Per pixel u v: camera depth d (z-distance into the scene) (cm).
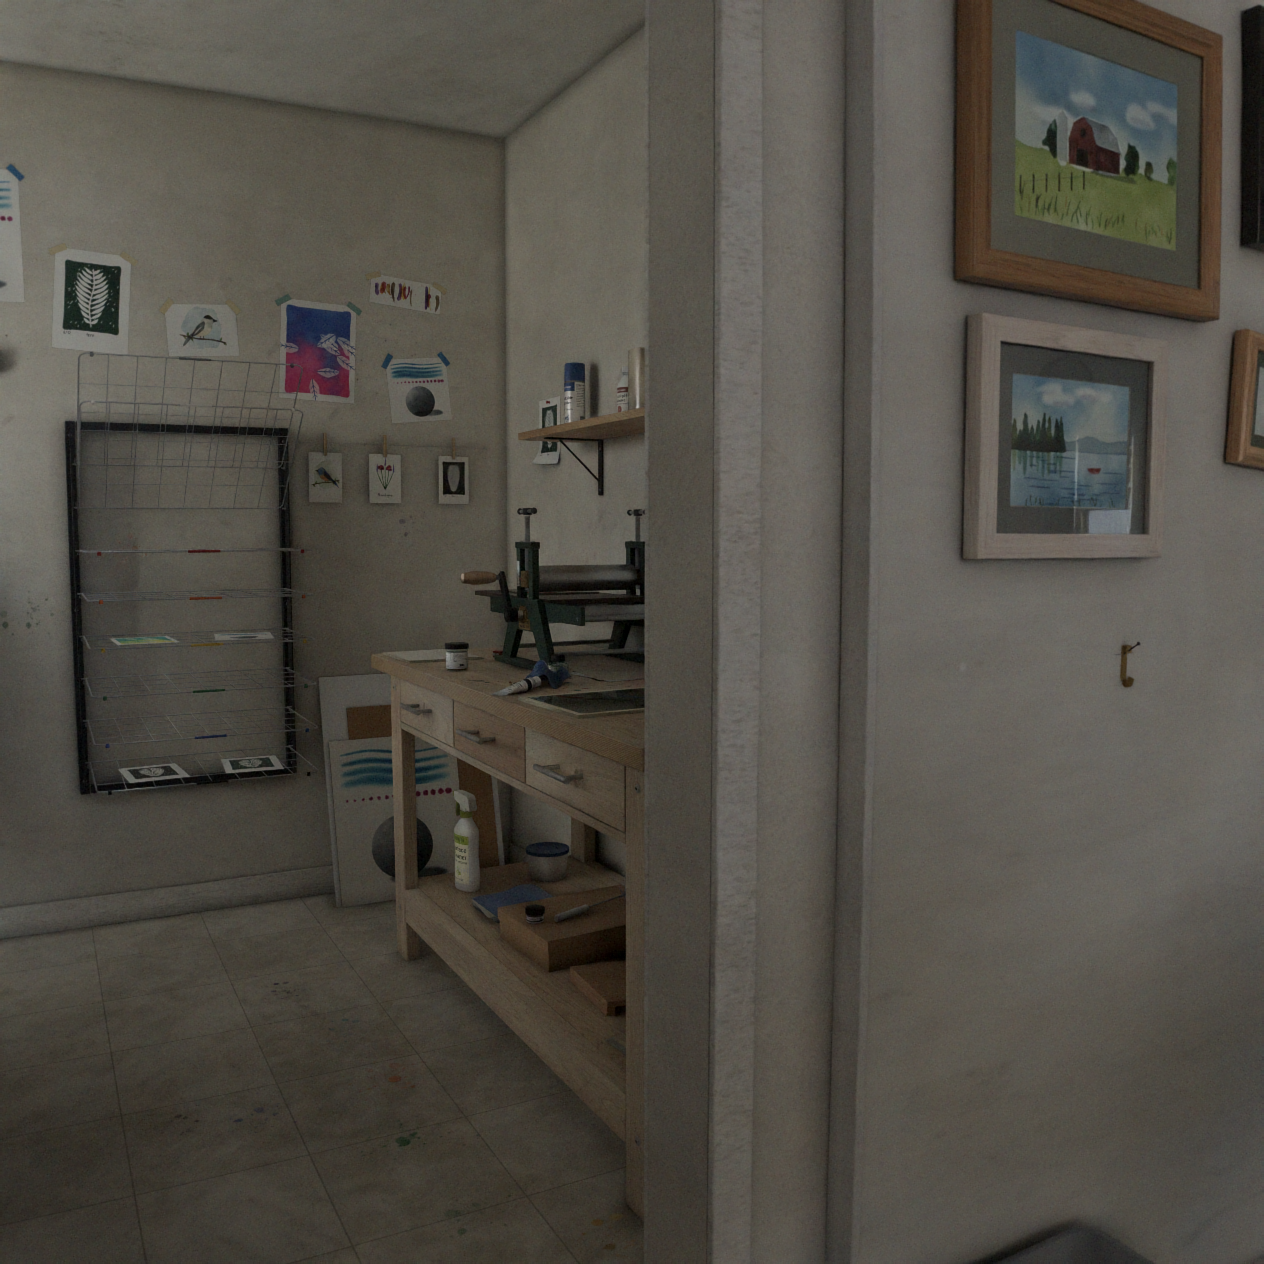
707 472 104.1
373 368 345.7
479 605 369.0
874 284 105.3
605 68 297.0
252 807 338.4
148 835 324.3
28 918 309.1
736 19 99.4
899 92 105.5
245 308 325.8
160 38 279.8
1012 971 122.8
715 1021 107.1
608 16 272.5
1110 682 126.8
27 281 297.4
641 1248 174.1
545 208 334.6
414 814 292.8
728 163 100.2
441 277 353.8
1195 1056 141.5
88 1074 228.9
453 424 359.7
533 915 246.1
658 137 109.2
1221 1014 143.6
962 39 107.2
